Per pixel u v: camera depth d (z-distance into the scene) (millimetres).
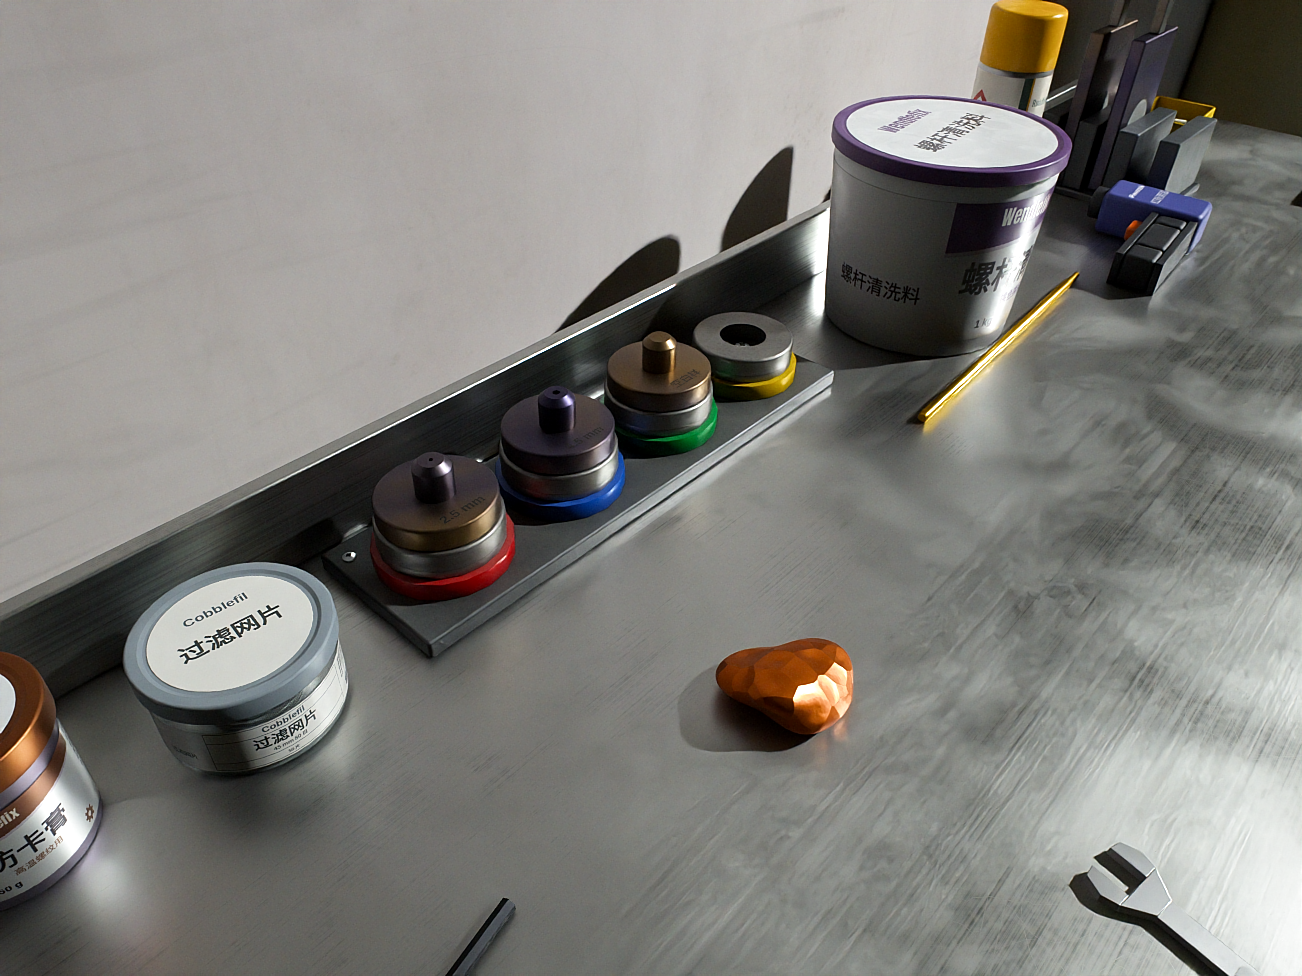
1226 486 624
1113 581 552
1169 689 490
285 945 380
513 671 492
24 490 498
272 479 516
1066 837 423
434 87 576
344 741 456
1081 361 745
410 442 574
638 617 523
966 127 716
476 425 611
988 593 543
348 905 393
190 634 438
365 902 395
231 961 375
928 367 734
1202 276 867
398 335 637
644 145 735
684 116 755
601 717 470
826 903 398
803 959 379
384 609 510
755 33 776
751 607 531
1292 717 477
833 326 782
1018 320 796
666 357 607
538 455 544
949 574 554
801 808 432
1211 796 441
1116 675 497
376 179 574
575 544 551
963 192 655
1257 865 414
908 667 499
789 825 426
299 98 517
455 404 589
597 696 480
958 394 705
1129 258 830
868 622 523
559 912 393
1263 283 858
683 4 701
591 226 730
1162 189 948
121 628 482
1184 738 466
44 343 474
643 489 592
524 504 564
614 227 750
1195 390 715
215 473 579
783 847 417
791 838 421
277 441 602
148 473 546
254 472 599
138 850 411
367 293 604
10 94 419
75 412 500
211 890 397
